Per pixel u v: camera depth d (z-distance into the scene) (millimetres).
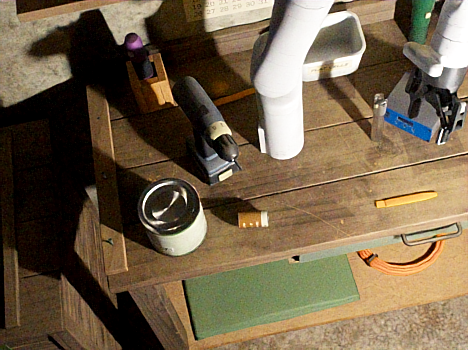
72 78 1813
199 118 1458
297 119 1540
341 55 1761
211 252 1561
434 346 2217
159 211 1496
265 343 2274
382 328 2258
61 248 1799
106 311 2167
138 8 1650
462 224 1658
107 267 1550
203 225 1543
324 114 1693
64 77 1805
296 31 1251
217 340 2097
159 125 1726
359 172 1613
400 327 2254
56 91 1845
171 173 1662
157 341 2313
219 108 1731
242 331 2102
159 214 1492
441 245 2133
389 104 1626
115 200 1623
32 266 1677
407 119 1609
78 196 2110
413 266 2114
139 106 1716
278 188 1616
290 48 1294
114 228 1591
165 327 1891
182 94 1490
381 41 1772
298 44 1284
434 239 1614
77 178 2108
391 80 1717
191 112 1472
